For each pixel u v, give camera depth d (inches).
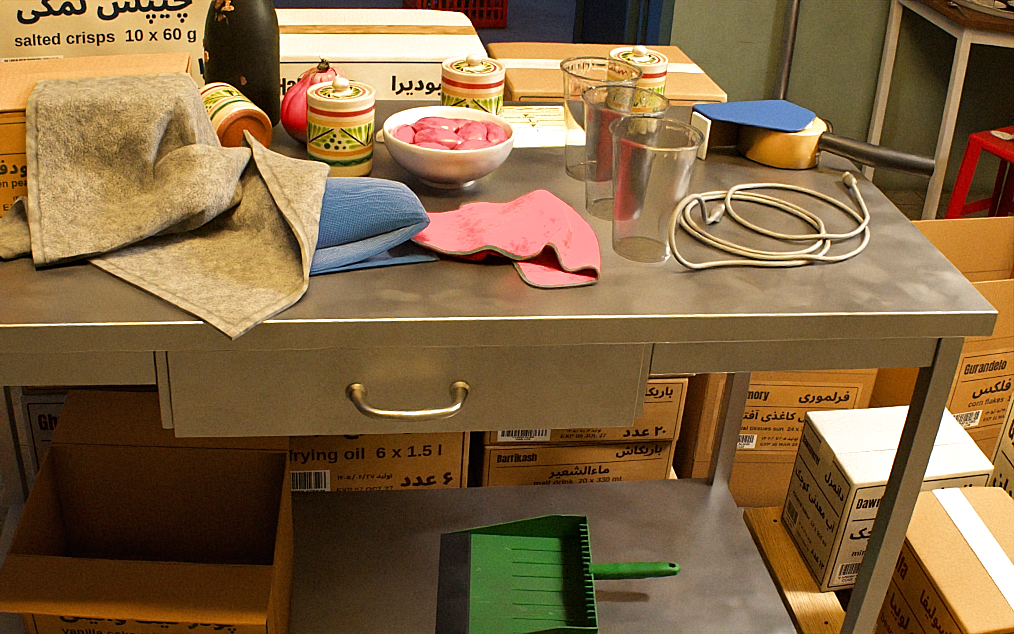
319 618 62.90
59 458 61.96
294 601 63.91
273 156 47.27
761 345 45.39
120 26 60.10
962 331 45.33
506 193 51.74
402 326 41.61
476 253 45.18
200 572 53.67
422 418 41.86
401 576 66.42
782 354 45.75
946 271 48.10
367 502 72.09
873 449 70.83
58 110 44.10
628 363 44.10
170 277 42.76
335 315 41.41
